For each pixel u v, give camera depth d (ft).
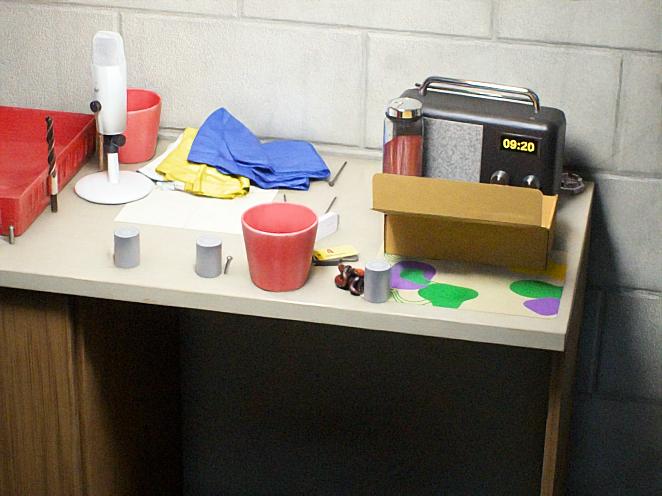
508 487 9.755
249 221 7.741
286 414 9.861
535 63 8.709
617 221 8.980
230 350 9.756
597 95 8.714
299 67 8.989
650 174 8.841
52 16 9.163
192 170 8.706
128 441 9.003
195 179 8.629
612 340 9.282
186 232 8.244
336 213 8.241
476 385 9.515
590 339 9.305
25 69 9.331
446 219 7.849
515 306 7.598
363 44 8.871
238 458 10.062
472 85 8.420
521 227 7.805
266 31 8.942
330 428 9.838
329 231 8.233
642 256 9.035
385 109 8.985
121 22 9.096
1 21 9.238
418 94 8.550
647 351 9.266
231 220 8.376
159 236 8.199
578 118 8.788
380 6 8.751
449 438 9.699
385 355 9.556
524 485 9.727
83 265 7.902
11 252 8.013
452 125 8.403
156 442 9.542
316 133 9.131
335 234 8.252
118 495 8.930
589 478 9.680
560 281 7.829
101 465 8.583
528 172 8.372
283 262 7.589
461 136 8.410
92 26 9.139
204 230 8.268
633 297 9.148
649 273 9.068
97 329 8.283
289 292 7.690
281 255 7.565
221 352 9.775
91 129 8.990
